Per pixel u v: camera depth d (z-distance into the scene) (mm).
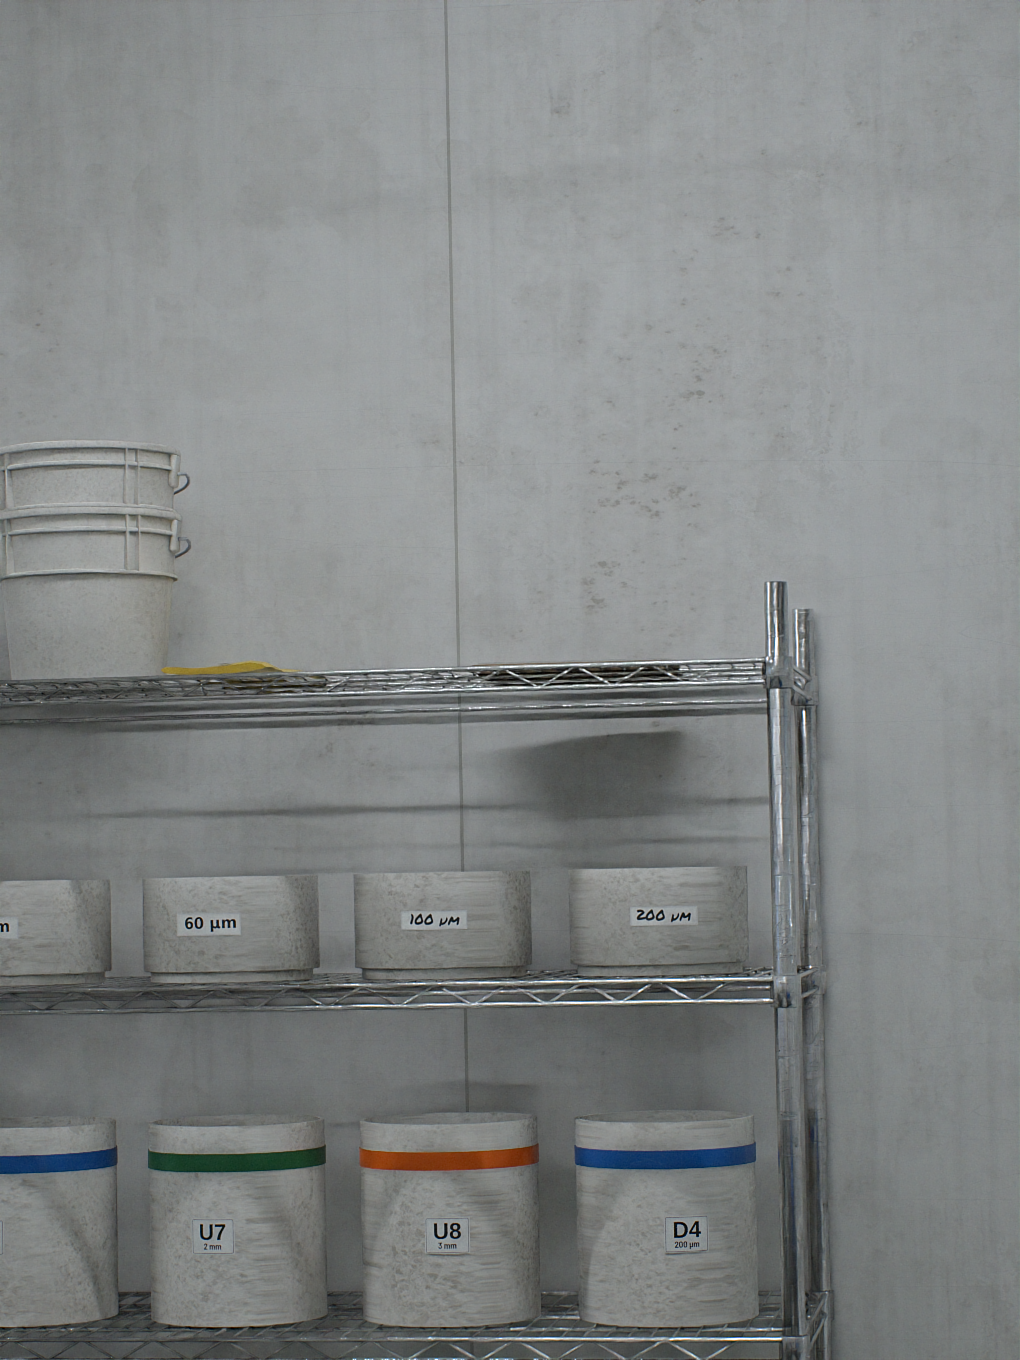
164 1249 3882
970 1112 4063
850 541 4120
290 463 4232
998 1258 4049
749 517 4140
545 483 4181
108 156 4289
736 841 4122
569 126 4199
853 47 4150
